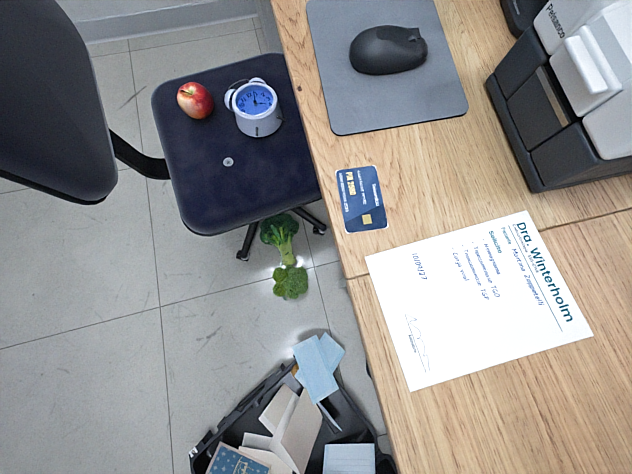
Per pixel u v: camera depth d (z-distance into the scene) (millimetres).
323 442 917
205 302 1033
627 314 309
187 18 1316
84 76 482
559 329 304
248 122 629
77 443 925
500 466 274
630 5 240
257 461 859
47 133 355
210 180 651
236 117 647
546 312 308
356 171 350
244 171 657
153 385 965
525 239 328
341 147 359
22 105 334
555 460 275
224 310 1026
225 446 859
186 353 990
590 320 307
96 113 476
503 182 347
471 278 317
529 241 328
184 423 937
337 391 954
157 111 705
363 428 928
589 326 306
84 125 428
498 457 275
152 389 962
